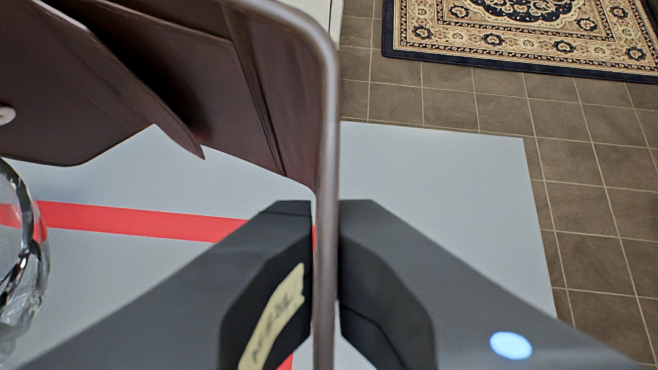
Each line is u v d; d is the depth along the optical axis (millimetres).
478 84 1727
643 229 1417
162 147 572
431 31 1869
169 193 537
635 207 1460
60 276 476
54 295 465
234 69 137
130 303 67
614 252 1369
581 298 1286
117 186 538
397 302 76
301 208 105
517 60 1798
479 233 528
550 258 1348
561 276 1319
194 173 553
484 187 563
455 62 1780
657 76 1786
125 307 66
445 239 522
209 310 65
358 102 1647
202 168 558
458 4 1974
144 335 60
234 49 123
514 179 572
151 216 519
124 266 486
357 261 88
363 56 1780
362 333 92
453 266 77
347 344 453
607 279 1321
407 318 72
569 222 1418
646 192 1494
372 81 1708
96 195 530
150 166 556
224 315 65
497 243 522
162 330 61
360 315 91
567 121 1646
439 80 1728
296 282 90
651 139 1619
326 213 91
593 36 1901
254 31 110
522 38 1872
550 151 1567
